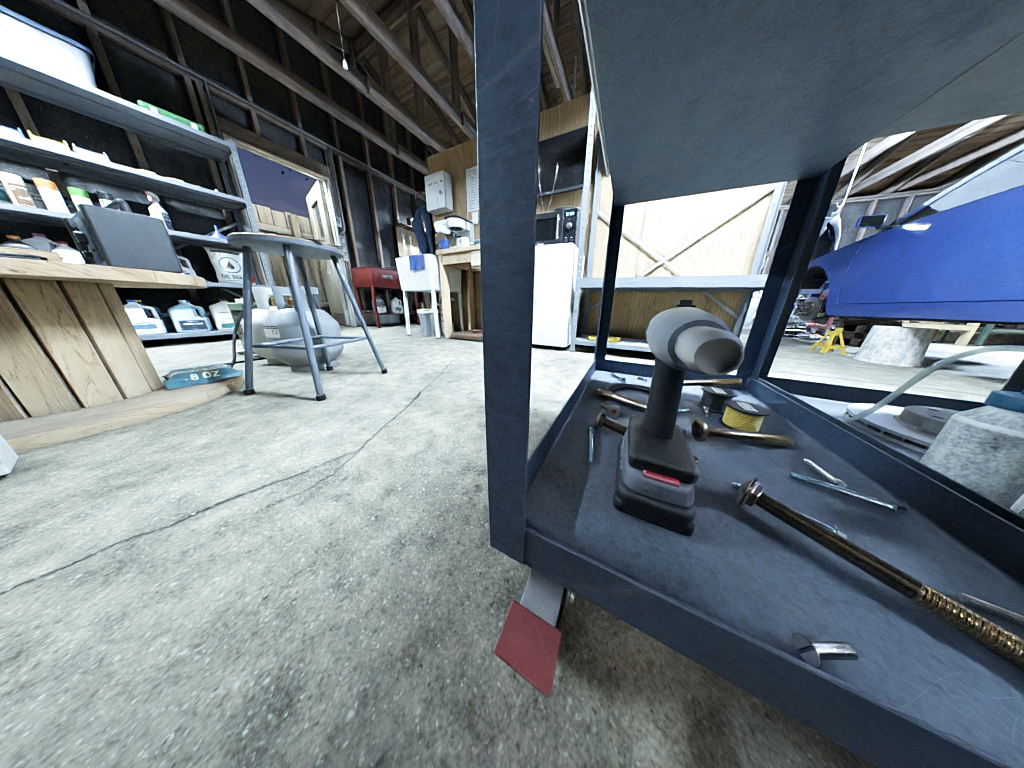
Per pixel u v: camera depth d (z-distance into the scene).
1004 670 0.132
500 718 0.186
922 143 2.853
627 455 0.260
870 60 0.242
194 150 1.891
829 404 0.538
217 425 0.624
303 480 0.439
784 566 0.190
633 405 0.476
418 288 2.244
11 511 0.351
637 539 0.213
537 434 0.625
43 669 0.200
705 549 0.204
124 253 0.639
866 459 0.299
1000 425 0.235
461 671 0.211
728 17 0.213
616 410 0.447
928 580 0.179
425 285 2.187
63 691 0.189
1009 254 1.057
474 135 2.609
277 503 0.385
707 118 0.331
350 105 2.932
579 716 0.188
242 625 0.236
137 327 1.603
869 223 1.686
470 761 0.167
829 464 0.321
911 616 0.157
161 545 0.310
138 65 1.666
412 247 4.025
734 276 1.216
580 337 1.903
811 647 0.136
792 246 0.507
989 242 1.126
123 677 0.198
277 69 1.900
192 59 1.863
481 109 0.107
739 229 1.480
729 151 0.399
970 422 0.251
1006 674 0.130
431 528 0.352
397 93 3.329
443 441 0.582
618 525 0.227
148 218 0.667
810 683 0.108
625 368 0.755
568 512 0.241
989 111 0.364
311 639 0.228
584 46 2.545
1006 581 0.178
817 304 2.278
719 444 0.368
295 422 0.652
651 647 0.229
